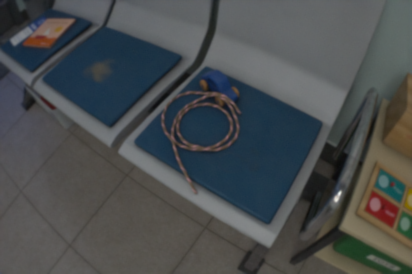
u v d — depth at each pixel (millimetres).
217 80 763
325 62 749
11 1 1693
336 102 780
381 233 536
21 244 970
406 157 642
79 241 1004
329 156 1167
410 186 586
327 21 671
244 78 881
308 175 705
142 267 963
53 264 940
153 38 991
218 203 660
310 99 810
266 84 857
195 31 923
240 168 691
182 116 775
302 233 570
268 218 622
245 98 811
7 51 994
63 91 835
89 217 1062
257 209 634
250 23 807
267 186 665
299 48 770
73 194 1114
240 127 756
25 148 1236
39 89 879
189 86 835
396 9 569
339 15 640
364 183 605
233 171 687
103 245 1002
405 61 660
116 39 974
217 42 899
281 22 750
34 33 1027
